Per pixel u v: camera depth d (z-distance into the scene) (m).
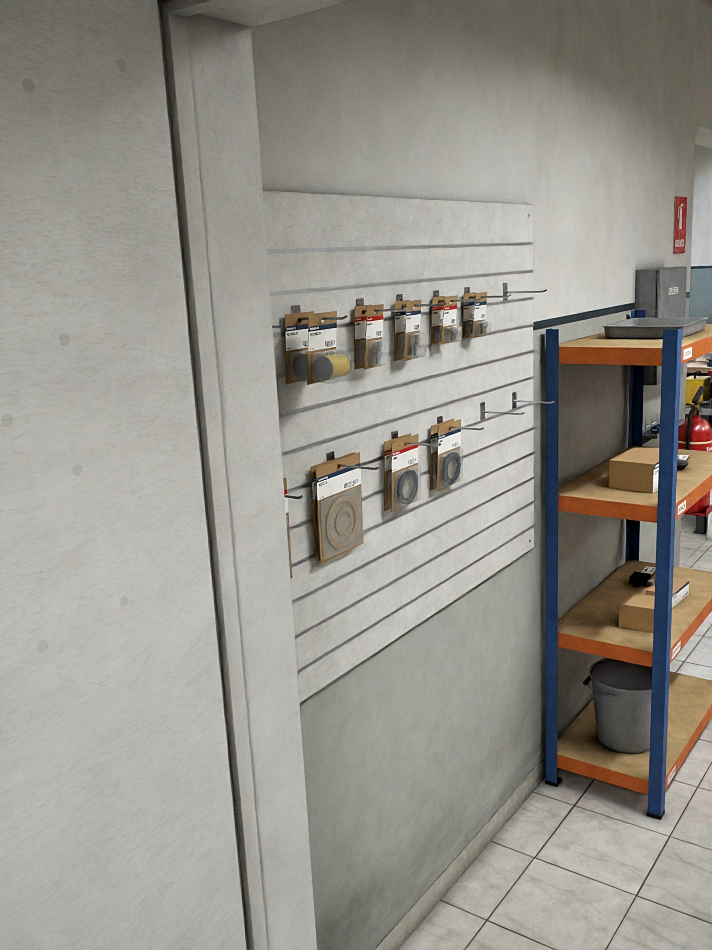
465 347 2.221
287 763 1.359
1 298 0.835
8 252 0.837
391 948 2.240
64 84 0.872
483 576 2.429
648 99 3.162
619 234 3.059
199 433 1.139
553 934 2.294
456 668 2.387
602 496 2.652
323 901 1.976
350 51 1.757
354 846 2.058
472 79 2.152
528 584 2.721
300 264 1.673
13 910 0.909
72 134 0.885
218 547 1.171
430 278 2.053
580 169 2.733
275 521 1.279
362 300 1.841
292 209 1.639
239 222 1.160
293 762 1.371
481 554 2.406
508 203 2.334
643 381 3.243
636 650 2.657
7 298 0.841
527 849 2.627
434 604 2.221
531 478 2.622
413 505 2.092
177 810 1.103
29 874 0.922
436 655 2.289
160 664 1.056
